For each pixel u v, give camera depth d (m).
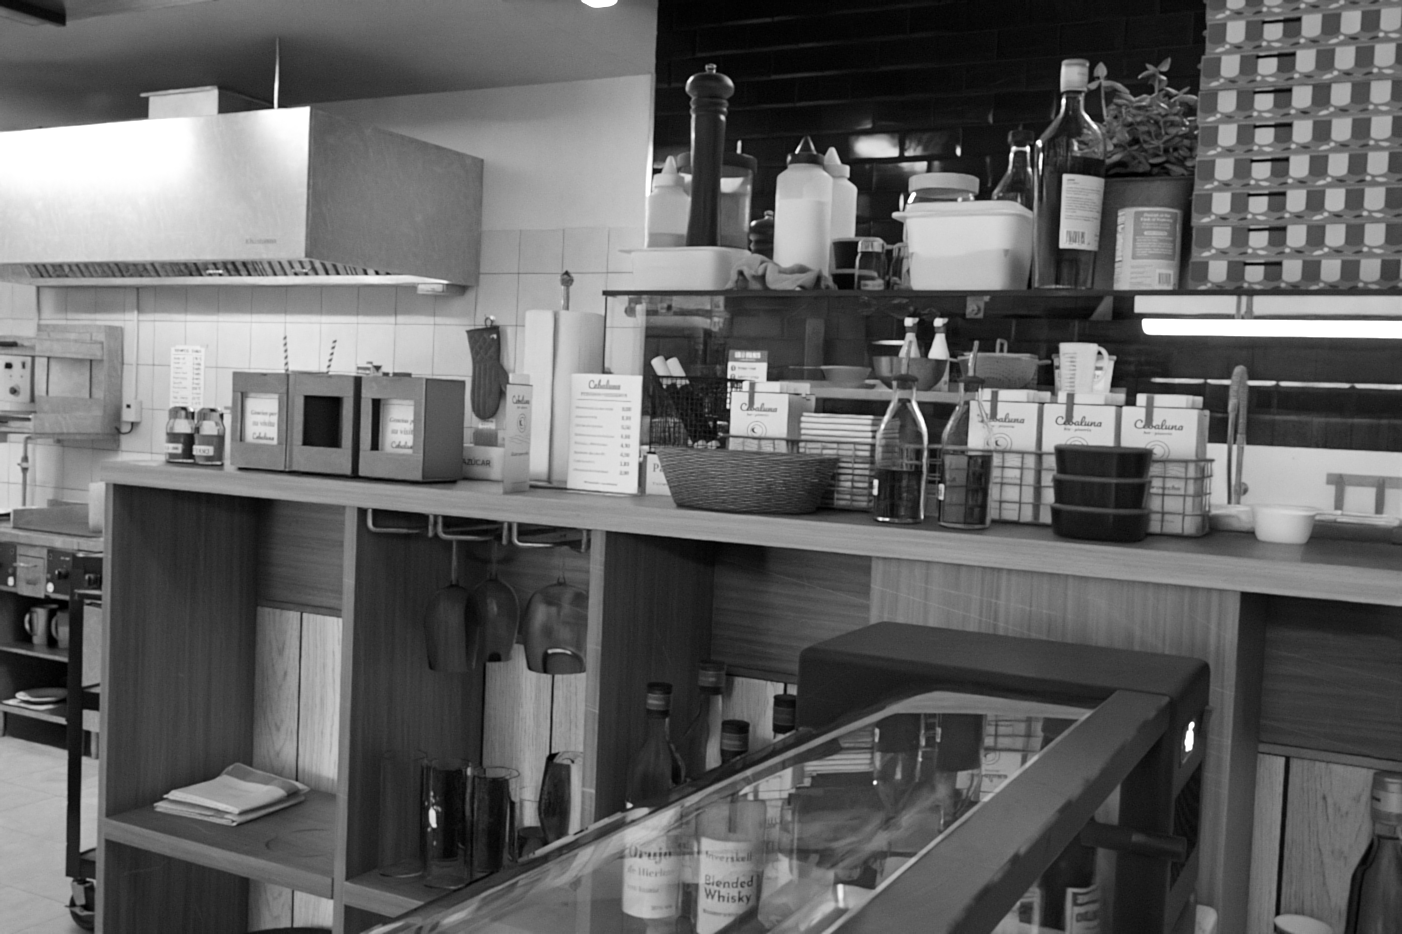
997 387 4.044
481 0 4.131
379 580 1.797
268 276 5.685
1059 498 1.384
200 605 2.122
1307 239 1.558
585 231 5.105
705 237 1.957
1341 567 1.209
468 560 1.965
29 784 5.124
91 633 5.413
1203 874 1.275
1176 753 0.984
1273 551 1.332
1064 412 1.510
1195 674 1.073
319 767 2.173
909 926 0.509
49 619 5.805
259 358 5.898
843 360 4.632
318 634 2.168
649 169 4.963
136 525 2.006
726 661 1.825
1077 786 0.716
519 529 1.978
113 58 5.081
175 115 5.597
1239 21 1.585
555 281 5.173
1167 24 4.118
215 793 2.050
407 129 5.490
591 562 1.585
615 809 1.634
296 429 1.854
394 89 5.391
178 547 2.077
